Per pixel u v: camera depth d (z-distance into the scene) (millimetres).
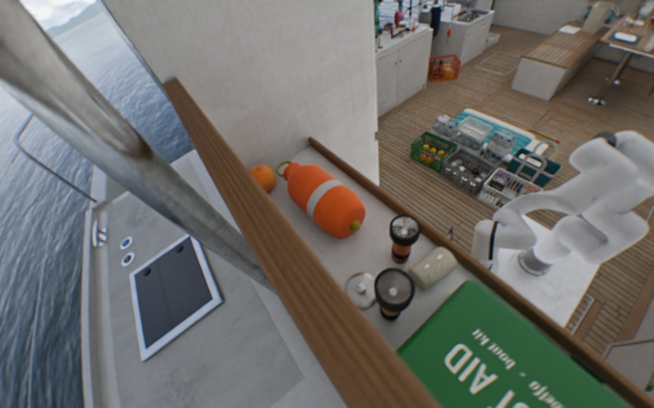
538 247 825
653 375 857
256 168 572
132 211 1446
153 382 813
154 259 1143
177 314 938
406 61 2751
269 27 445
